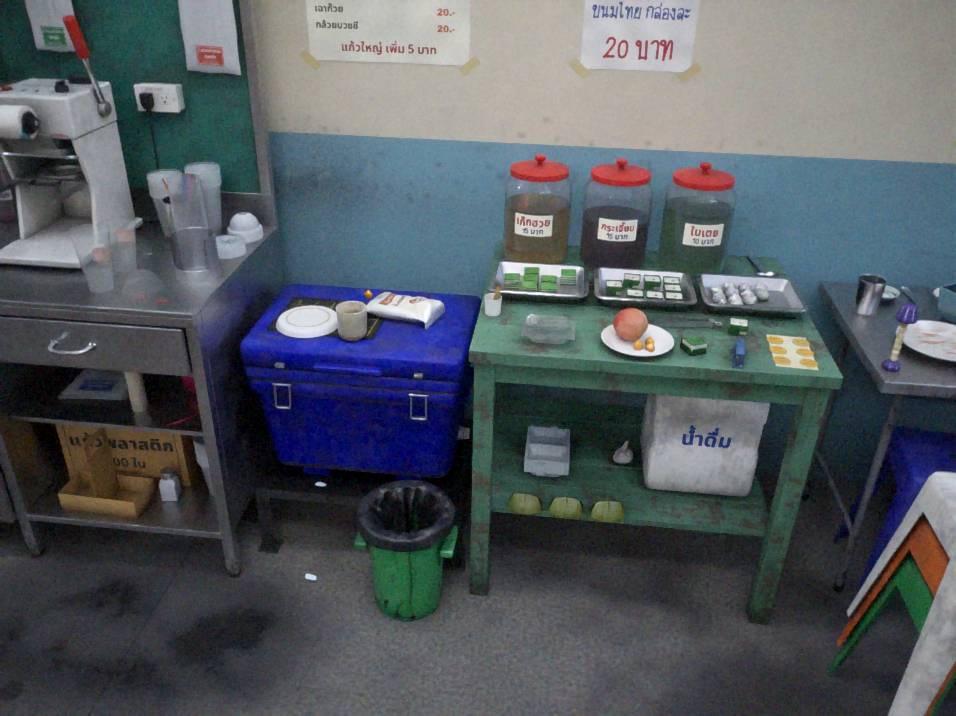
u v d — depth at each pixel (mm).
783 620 2237
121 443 2383
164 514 2335
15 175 2171
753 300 2104
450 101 2342
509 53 2260
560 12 2194
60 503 2370
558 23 2208
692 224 2204
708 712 1976
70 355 2013
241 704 1972
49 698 1979
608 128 2325
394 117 2383
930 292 2374
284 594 2288
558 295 2086
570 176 2404
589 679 2054
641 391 1927
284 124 2433
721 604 2284
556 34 2222
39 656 2088
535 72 2276
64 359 2021
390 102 2364
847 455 2748
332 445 2281
